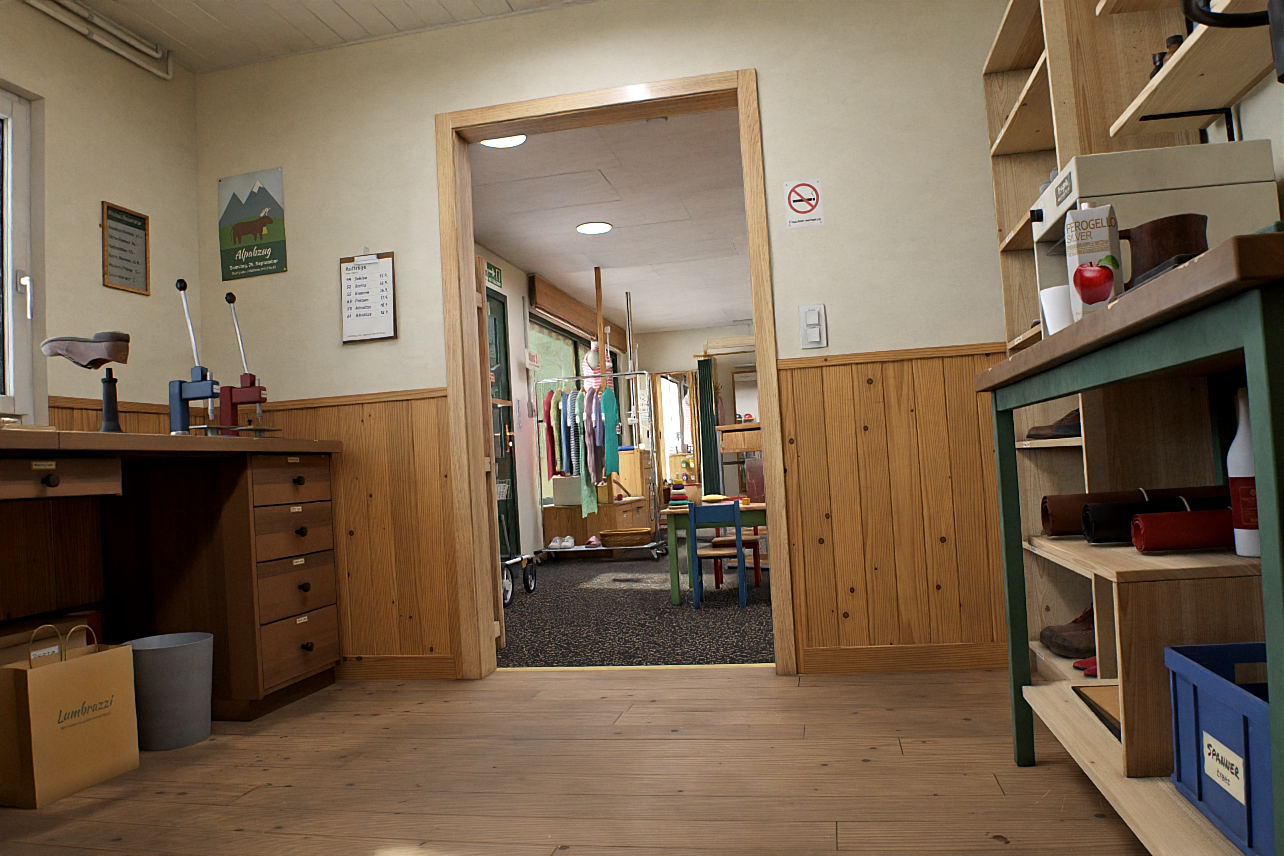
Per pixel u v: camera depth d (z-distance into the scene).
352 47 3.388
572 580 6.000
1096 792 1.792
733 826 1.768
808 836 1.696
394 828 1.851
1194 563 1.411
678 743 2.333
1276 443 0.750
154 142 3.272
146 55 3.244
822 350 3.014
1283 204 1.725
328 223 3.386
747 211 3.064
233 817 1.946
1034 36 2.623
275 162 3.439
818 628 2.993
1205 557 1.469
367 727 2.645
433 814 1.924
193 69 3.495
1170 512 1.555
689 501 4.908
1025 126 2.614
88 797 2.103
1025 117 2.540
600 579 5.964
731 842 1.692
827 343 3.012
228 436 2.872
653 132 4.562
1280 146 1.715
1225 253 0.751
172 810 2.000
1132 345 1.101
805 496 3.013
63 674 2.134
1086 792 1.797
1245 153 1.628
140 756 2.431
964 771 1.980
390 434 3.311
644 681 3.041
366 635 3.310
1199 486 2.020
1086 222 1.347
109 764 2.240
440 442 3.272
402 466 3.299
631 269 7.731
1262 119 1.776
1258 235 0.731
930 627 2.926
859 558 2.973
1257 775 1.044
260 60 3.456
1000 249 2.850
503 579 4.956
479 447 3.349
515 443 7.046
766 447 3.030
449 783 2.117
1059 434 2.417
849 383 2.994
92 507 2.886
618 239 6.679
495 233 6.298
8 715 2.067
